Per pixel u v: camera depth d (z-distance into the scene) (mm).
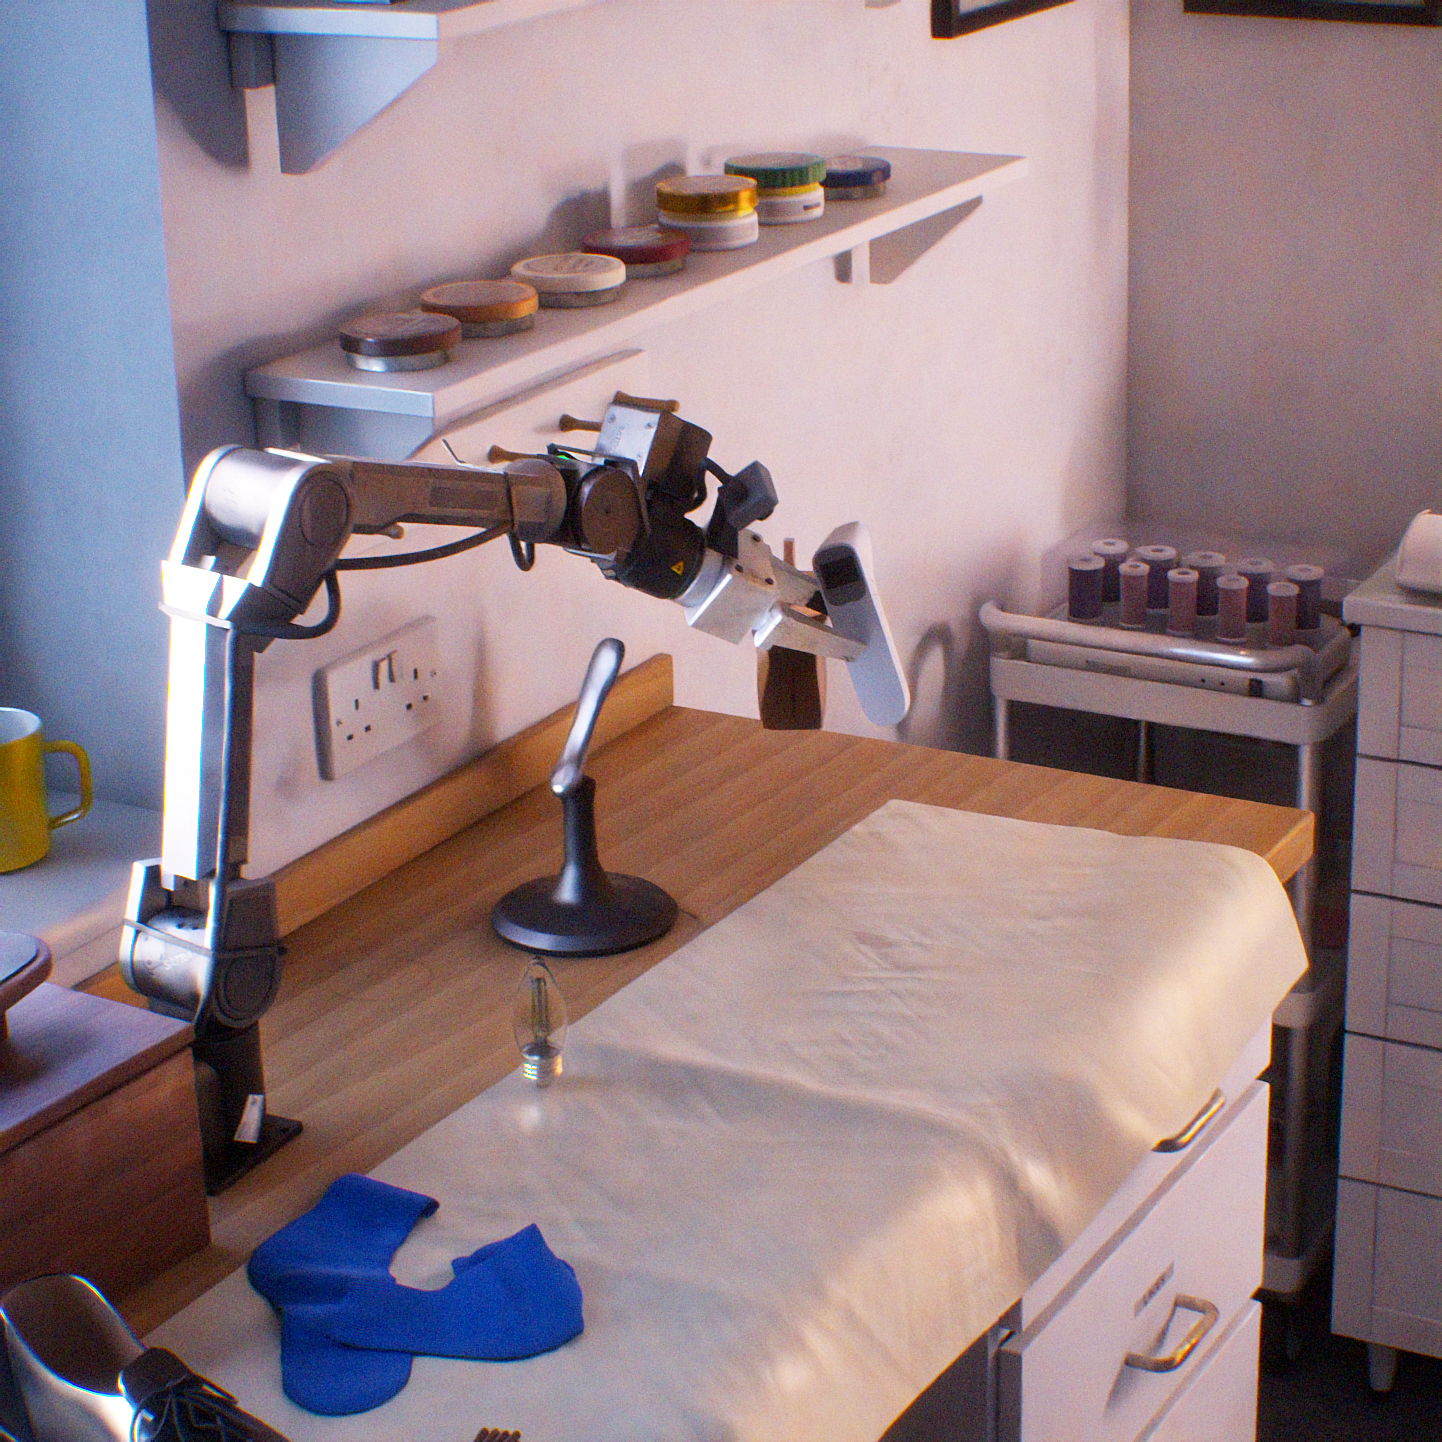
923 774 2623
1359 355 3456
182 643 1950
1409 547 3028
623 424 2235
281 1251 1906
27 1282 1702
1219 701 3167
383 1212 1943
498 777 2568
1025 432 3385
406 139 2361
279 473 1948
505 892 2418
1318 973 3319
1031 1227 2010
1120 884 2389
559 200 2551
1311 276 3455
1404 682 3061
